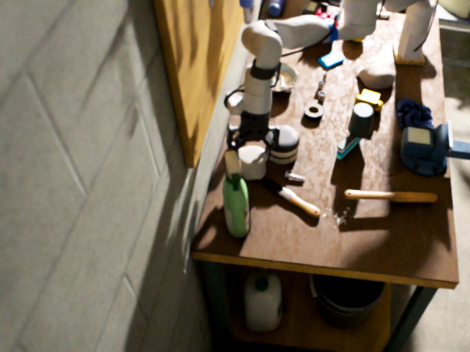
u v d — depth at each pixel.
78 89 0.581
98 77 0.627
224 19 1.195
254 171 1.342
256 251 1.249
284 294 1.958
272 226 1.300
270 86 1.206
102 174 0.675
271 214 1.322
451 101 3.087
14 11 0.449
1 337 0.492
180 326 1.229
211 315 1.638
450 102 3.080
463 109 3.059
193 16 0.936
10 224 0.483
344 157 1.481
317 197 1.378
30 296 0.535
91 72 0.607
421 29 1.683
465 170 2.753
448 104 3.066
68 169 0.582
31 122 0.496
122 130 0.723
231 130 1.263
